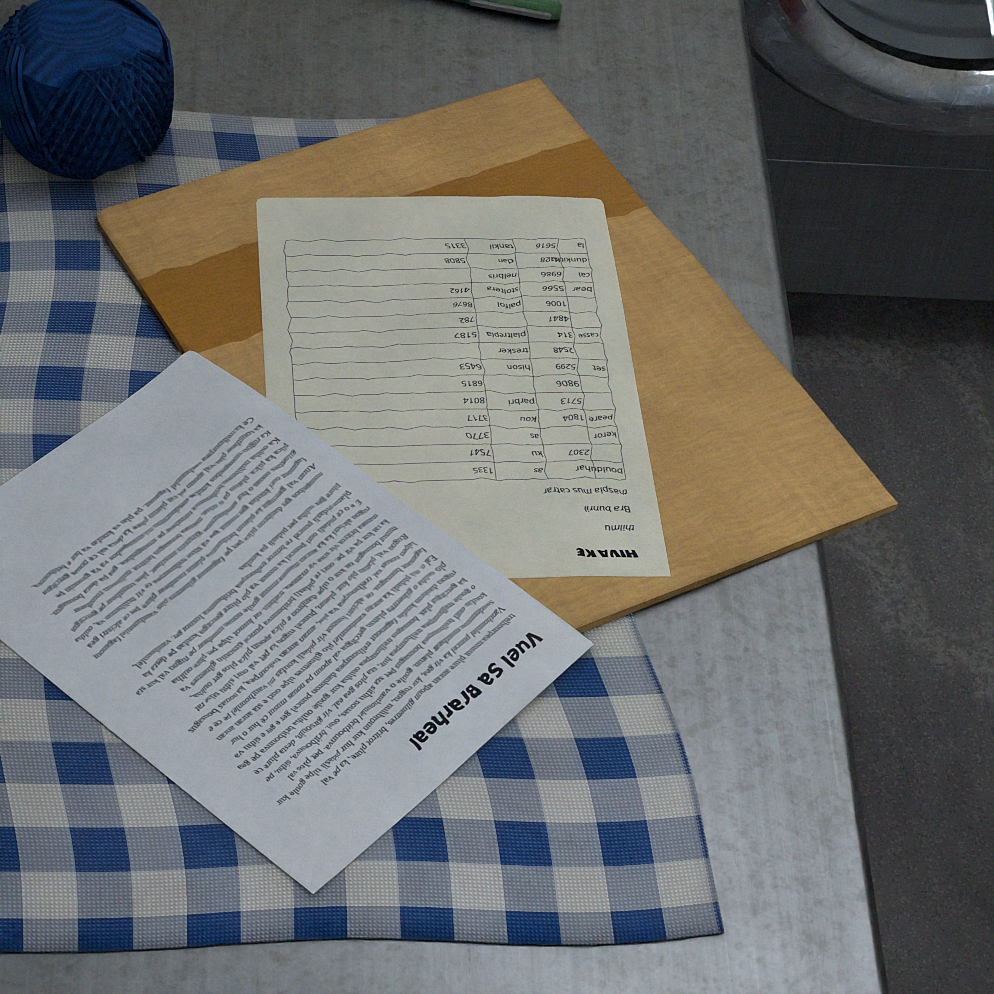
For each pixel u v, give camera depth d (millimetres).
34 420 992
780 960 862
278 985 838
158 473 978
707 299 1062
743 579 972
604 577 959
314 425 994
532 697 921
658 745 915
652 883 876
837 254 2188
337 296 1044
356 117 1128
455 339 1030
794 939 868
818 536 986
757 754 918
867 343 2303
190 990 834
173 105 1122
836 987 857
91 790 881
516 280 1058
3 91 1056
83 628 926
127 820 874
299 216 1074
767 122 2075
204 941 845
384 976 844
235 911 854
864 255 2189
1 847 862
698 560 969
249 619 935
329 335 1029
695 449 1006
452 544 961
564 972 851
